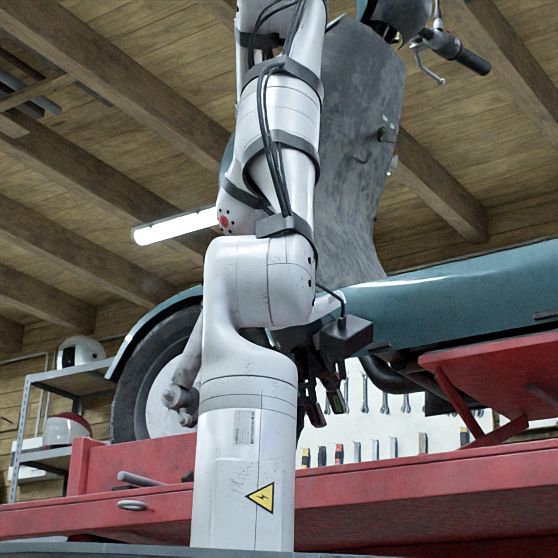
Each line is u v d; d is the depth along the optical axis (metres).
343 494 1.297
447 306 1.433
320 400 4.620
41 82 3.445
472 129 3.925
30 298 5.371
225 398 0.906
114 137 4.064
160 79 3.678
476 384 1.518
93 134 4.046
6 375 6.040
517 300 1.378
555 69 3.548
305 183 1.029
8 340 5.971
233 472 0.874
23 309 5.394
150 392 1.903
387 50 1.922
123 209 4.290
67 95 3.793
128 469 1.833
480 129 3.924
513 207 4.454
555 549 1.689
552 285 1.352
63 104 3.851
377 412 4.425
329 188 1.830
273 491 0.871
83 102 3.834
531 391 1.474
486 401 1.598
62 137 4.064
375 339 1.496
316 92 1.115
